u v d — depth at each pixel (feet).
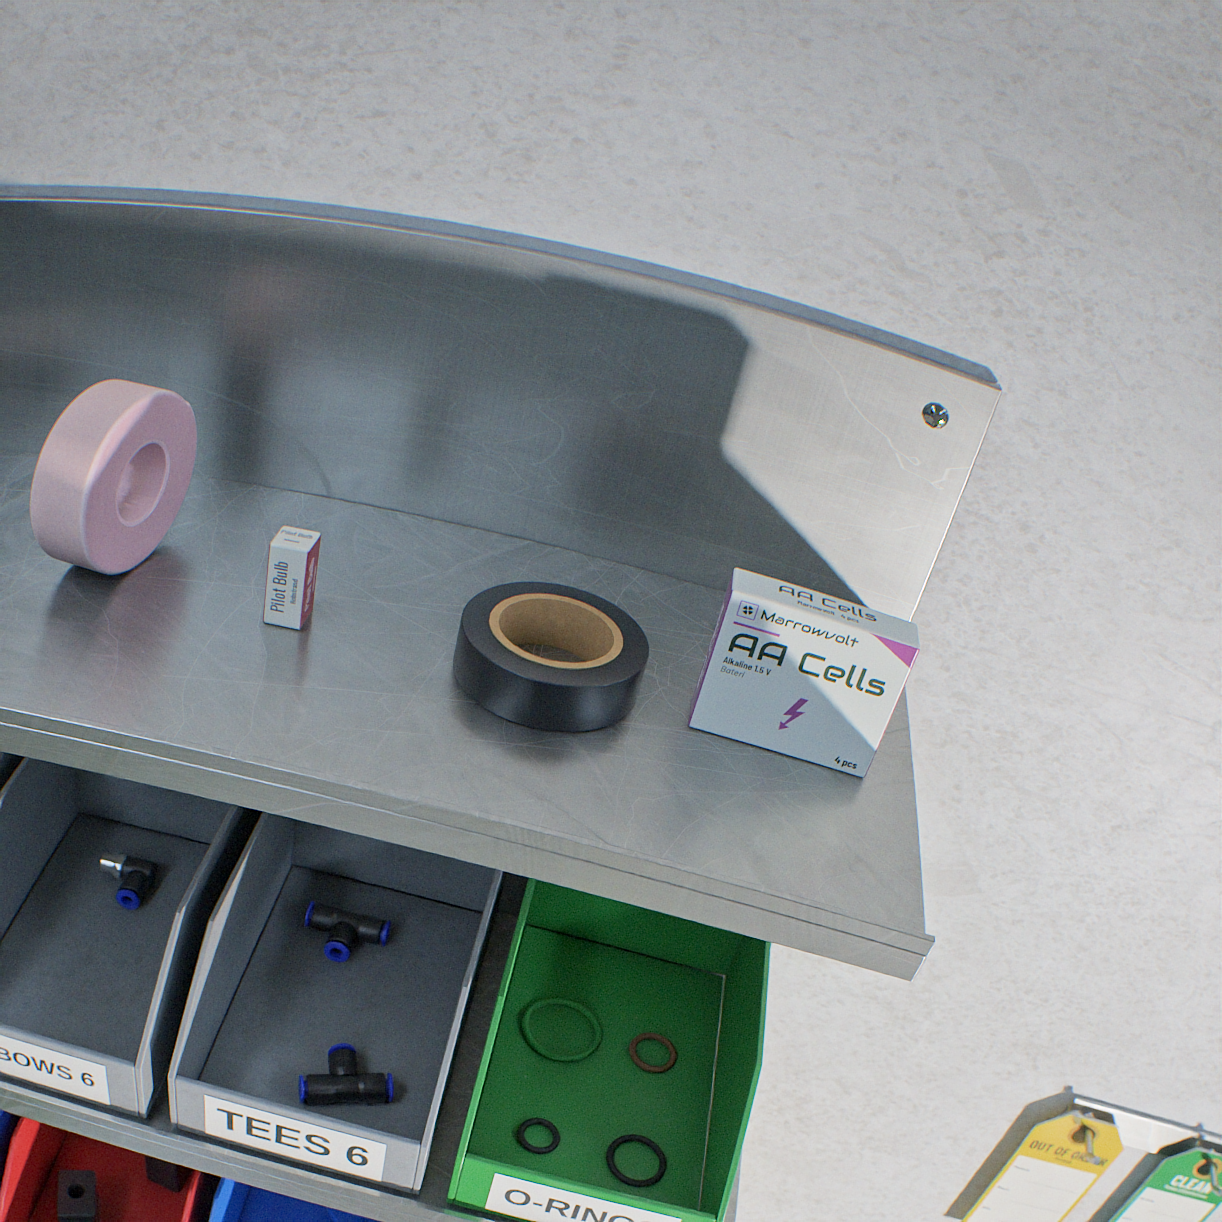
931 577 1.547
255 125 1.208
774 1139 2.426
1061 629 1.558
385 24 1.097
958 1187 2.446
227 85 1.166
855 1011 2.145
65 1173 2.221
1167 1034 2.052
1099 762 1.696
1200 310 1.181
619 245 1.289
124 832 2.014
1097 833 1.786
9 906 1.826
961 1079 2.222
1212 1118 2.183
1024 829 1.810
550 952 2.021
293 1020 1.840
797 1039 2.218
